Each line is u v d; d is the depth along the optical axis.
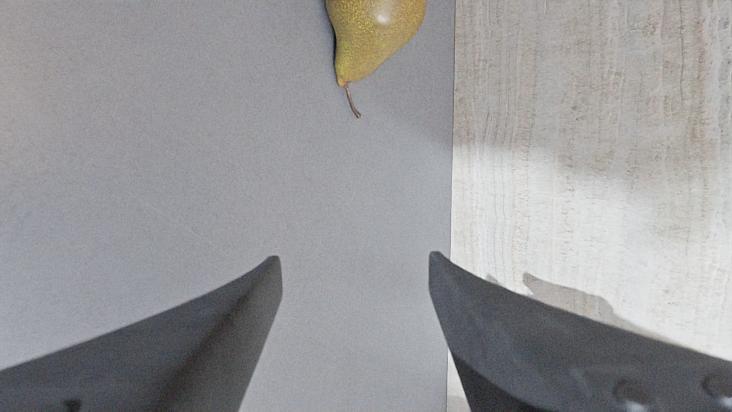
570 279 0.413
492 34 0.426
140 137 0.236
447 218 0.496
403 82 0.402
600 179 0.378
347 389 0.402
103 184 0.225
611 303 0.389
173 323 0.070
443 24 0.437
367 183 0.383
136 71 0.230
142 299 0.249
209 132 0.266
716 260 0.327
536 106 0.407
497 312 0.072
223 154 0.275
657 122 0.339
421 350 0.494
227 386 0.070
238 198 0.288
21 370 0.055
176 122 0.250
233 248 0.290
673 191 0.339
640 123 0.348
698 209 0.329
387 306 0.432
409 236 0.444
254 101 0.287
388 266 0.424
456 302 0.085
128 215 0.237
